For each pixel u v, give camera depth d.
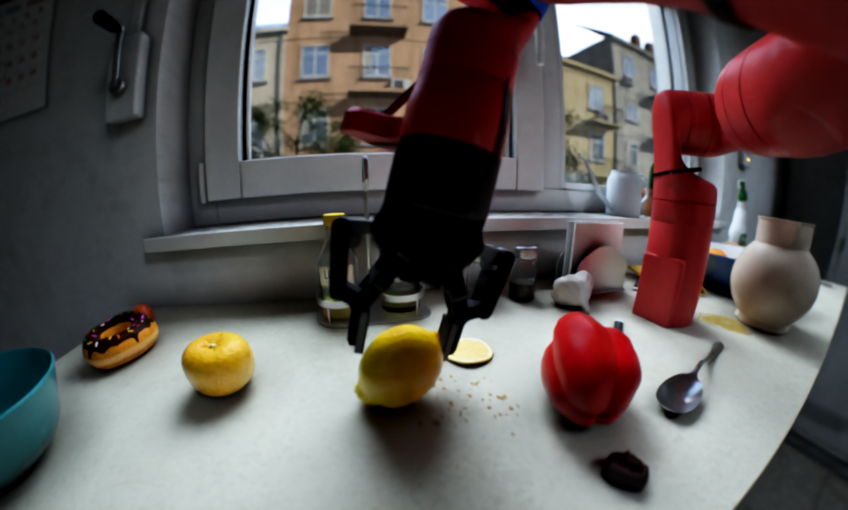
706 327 0.280
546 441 0.164
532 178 0.560
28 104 0.204
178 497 0.101
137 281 0.356
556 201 0.610
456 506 0.123
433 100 0.154
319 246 0.422
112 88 0.238
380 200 0.523
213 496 0.110
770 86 0.077
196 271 0.382
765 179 0.758
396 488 0.135
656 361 0.233
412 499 0.128
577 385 0.157
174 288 0.377
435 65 0.154
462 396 0.219
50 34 0.183
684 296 0.282
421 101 0.159
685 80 0.640
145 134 0.306
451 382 0.238
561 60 0.528
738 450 0.106
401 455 0.161
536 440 0.166
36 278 0.283
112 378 0.185
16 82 0.181
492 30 0.142
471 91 0.149
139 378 0.197
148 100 0.293
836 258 0.484
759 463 0.090
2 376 0.089
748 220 0.760
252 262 0.402
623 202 0.547
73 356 0.198
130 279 0.351
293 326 0.340
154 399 0.176
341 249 0.183
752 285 0.243
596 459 0.141
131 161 0.309
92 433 0.118
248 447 0.153
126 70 0.246
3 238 0.239
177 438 0.145
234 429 0.167
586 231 0.417
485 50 0.145
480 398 0.215
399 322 0.357
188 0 0.296
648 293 0.323
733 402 0.149
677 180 0.263
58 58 0.206
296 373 0.245
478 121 0.154
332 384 0.233
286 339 0.307
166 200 0.358
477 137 0.156
